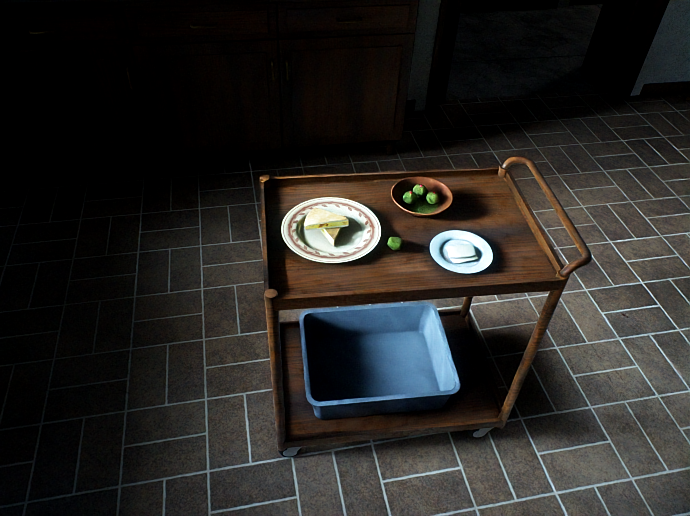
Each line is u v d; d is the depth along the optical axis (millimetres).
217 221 2731
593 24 4629
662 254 2691
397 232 1553
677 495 1864
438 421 1876
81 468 1847
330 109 2866
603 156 3265
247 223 2729
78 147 2739
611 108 3663
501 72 3963
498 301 2437
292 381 1962
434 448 1944
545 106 3649
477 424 1858
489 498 1830
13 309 2300
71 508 1757
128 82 2580
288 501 1797
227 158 3103
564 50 4257
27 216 2701
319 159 3131
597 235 2770
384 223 1578
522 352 2249
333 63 2705
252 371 2135
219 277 2470
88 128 2685
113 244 2589
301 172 3039
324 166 3087
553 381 2158
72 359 2141
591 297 2475
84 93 2570
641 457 1953
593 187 3048
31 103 2555
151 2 2360
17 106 2552
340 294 1353
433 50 3296
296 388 1943
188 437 1937
